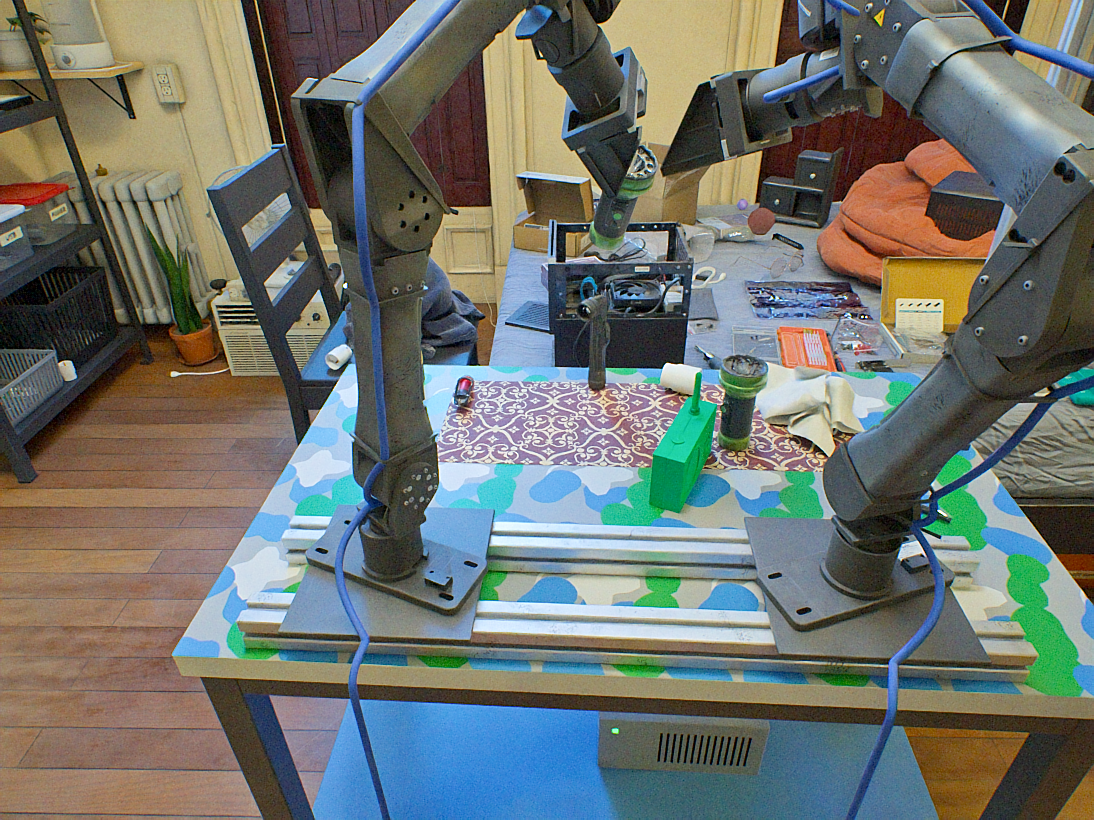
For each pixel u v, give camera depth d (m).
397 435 0.643
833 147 2.789
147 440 2.303
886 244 1.797
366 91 0.478
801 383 1.013
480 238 3.022
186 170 2.702
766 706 0.707
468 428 1.042
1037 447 1.421
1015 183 0.437
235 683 0.748
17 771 1.365
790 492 0.906
